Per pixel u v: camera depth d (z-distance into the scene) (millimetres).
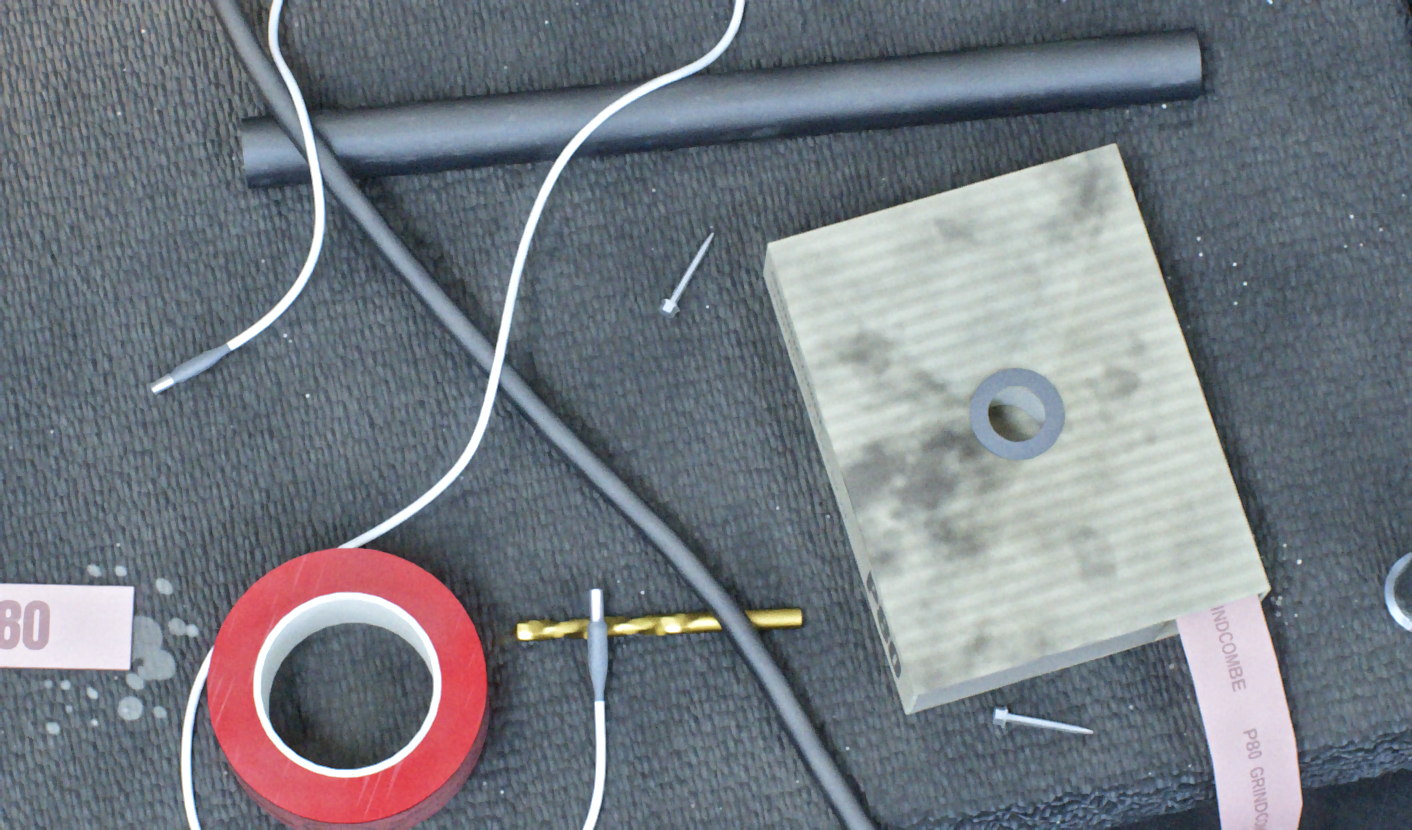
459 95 1964
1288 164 1955
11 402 1927
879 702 1893
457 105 1931
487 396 1890
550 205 1950
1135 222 1897
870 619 1903
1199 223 1948
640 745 1889
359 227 1906
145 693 1894
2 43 1969
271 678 1888
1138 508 1865
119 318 1937
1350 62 1967
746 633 1878
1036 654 1849
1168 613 1854
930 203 1899
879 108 1932
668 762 1887
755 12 1973
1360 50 1968
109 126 1959
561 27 1971
